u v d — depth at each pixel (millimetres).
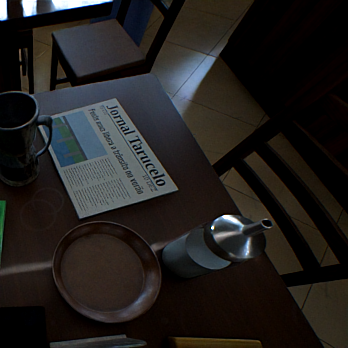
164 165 421
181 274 329
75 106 497
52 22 671
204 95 1500
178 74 1594
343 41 1030
